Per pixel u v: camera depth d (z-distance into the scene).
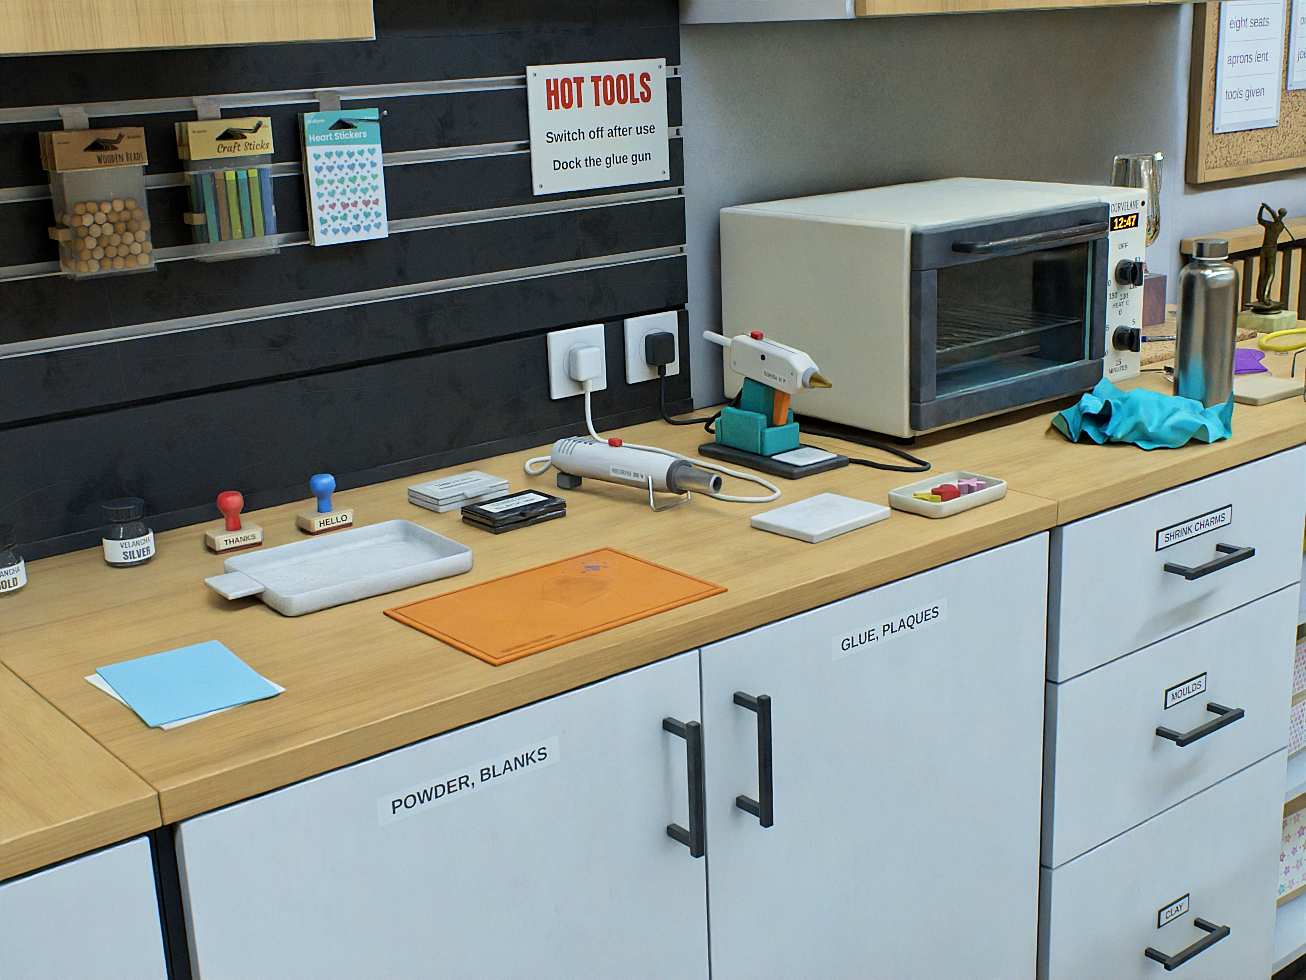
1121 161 2.549
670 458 1.781
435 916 1.345
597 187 2.042
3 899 1.113
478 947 1.380
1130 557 1.867
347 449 1.898
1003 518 1.710
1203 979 2.157
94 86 1.641
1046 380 2.073
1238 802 2.125
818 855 1.629
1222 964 2.181
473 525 1.747
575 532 1.719
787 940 1.624
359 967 1.308
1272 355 2.422
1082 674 1.856
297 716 1.286
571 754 1.403
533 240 2.003
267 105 1.758
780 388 1.904
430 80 1.874
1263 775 2.152
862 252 1.954
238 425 1.808
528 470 1.939
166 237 1.716
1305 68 2.974
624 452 1.811
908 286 1.913
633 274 2.109
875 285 1.948
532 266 2.009
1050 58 2.548
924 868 1.740
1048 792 1.871
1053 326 2.117
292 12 1.428
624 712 1.432
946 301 2.320
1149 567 1.894
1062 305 2.180
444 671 1.364
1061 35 2.554
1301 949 2.357
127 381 1.720
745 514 1.757
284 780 1.231
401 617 1.481
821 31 2.243
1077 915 1.940
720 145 2.171
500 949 1.396
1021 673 1.780
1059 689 1.830
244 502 1.828
